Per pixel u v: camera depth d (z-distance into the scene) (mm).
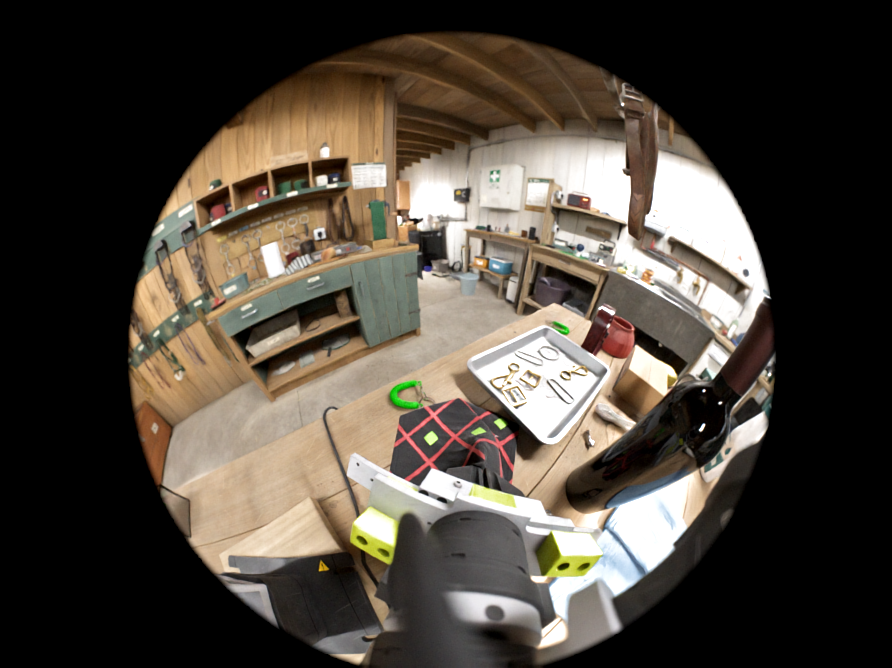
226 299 695
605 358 420
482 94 702
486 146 1769
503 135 1495
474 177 2240
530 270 1886
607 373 329
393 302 1439
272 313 861
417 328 1749
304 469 202
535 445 256
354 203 1157
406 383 330
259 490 154
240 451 741
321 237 1125
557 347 440
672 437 72
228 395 1060
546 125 1059
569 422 248
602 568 96
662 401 96
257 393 1150
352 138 771
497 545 55
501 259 2428
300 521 134
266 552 83
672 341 882
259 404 1073
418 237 3134
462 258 3327
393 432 270
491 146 1721
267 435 899
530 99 621
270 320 1127
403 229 3366
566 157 1194
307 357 1333
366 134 803
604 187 1112
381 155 1001
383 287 1313
